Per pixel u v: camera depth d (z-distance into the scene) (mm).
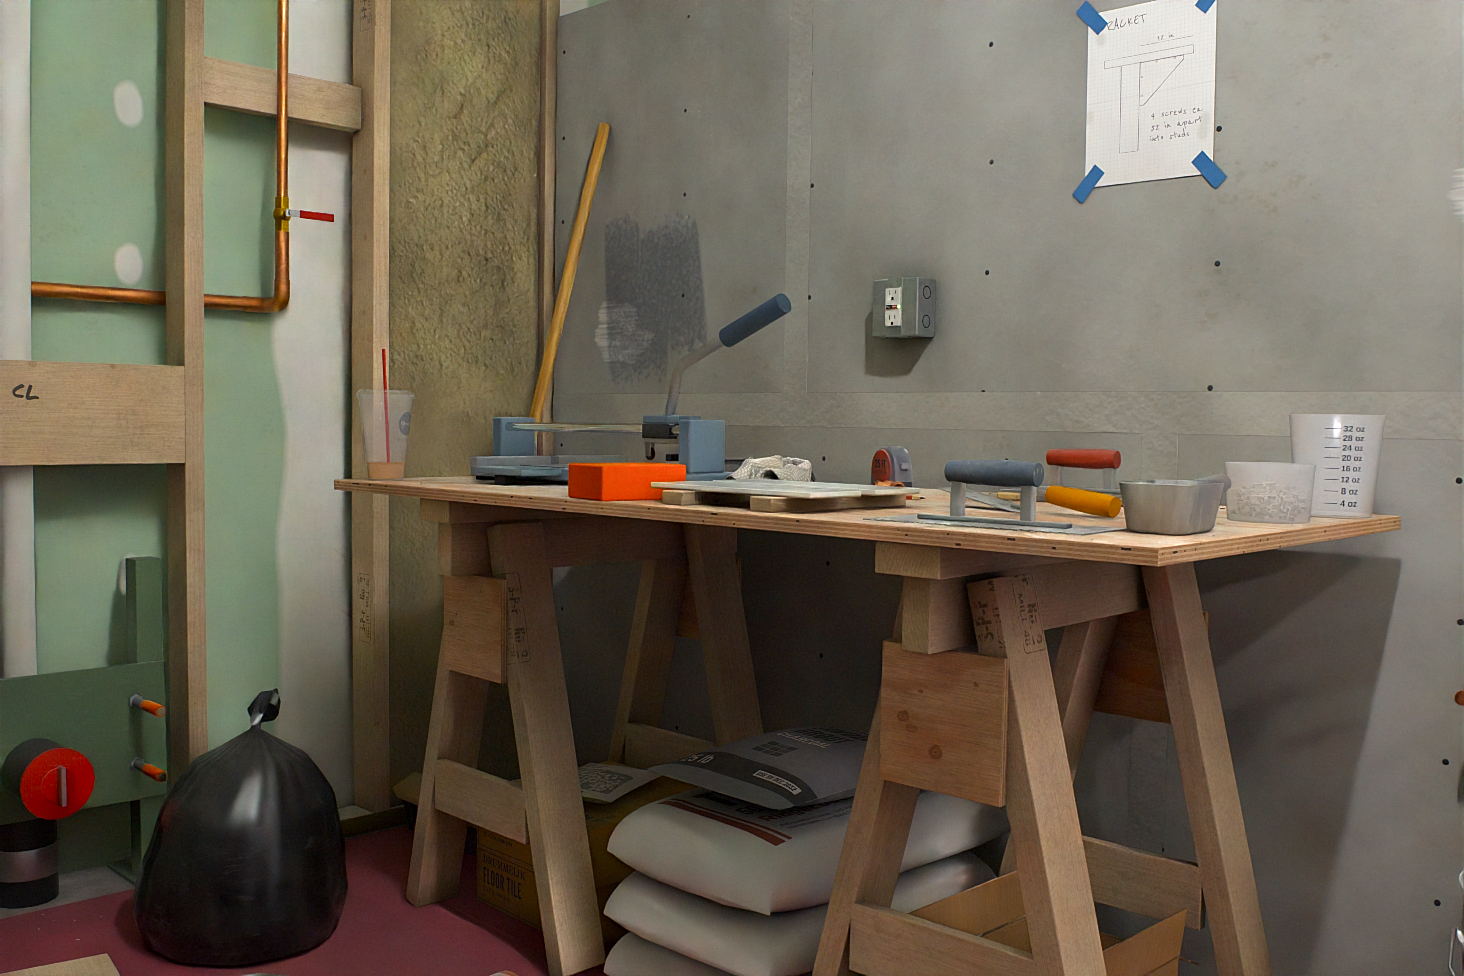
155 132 2572
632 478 1859
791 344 2587
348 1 2854
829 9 2493
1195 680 1819
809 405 2560
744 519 1640
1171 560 1279
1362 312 1837
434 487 2133
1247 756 1974
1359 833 1861
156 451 2456
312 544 2864
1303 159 1887
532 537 2202
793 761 1999
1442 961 1786
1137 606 1863
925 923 1591
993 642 1505
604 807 2320
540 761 2127
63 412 2332
